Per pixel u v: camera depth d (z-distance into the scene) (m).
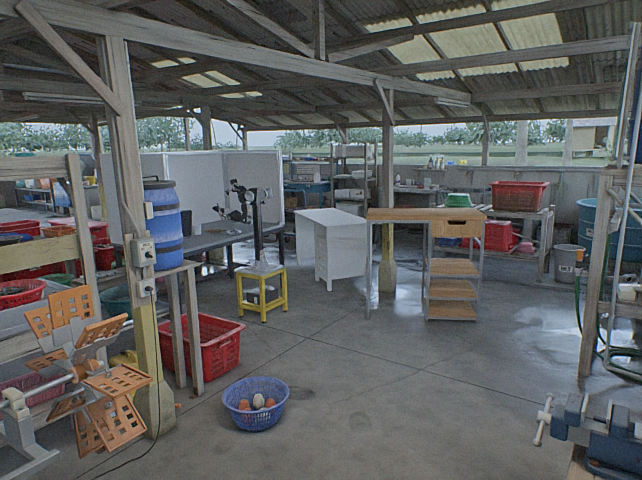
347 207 8.838
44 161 2.114
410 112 8.142
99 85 2.135
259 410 2.582
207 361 3.167
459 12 4.648
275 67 3.154
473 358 3.507
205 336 3.653
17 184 12.404
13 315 2.079
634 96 3.025
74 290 1.727
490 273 5.692
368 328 4.094
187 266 2.788
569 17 4.529
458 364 3.418
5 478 1.430
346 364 3.445
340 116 8.854
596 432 1.114
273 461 2.422
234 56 2.836
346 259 5.139
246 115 9.115
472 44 5.321
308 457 2.447
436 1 4.523
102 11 2.144
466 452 2.467
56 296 1.676
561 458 2.417
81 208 2.244
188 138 11.766
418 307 4.584
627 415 1.107
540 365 3.388
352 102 8.029
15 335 2.121
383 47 4.391
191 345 2.988
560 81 6.049
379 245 7.201
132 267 2.389
